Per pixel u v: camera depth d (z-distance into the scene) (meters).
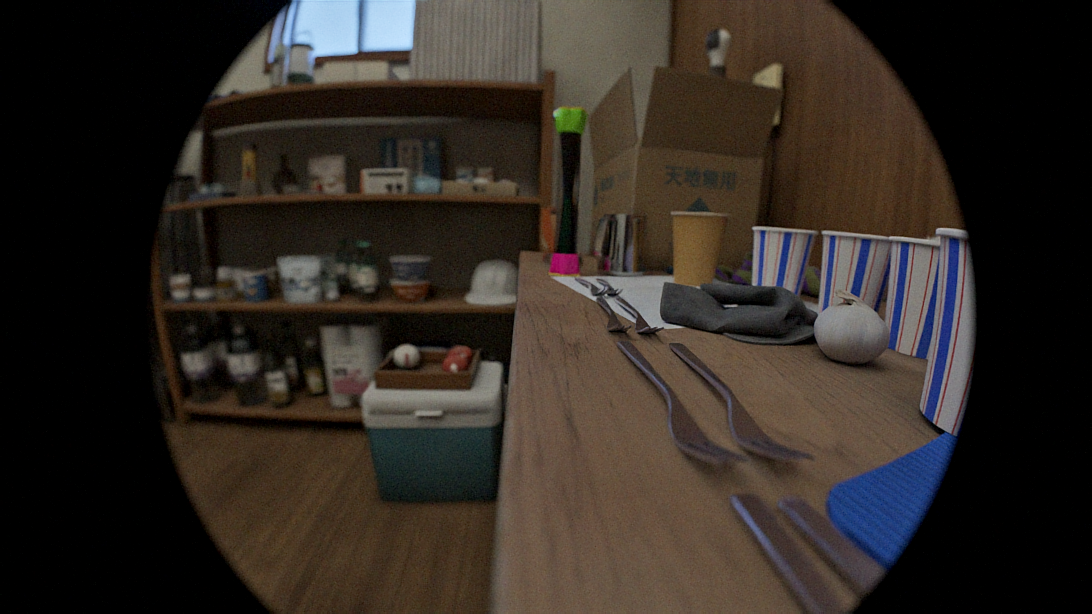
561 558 0.091
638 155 0.673
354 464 1.224
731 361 0.239
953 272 0.134
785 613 0.073
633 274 0.630
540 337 0.276
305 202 1.270
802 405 0.178
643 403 0.178
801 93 0.781
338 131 1.468
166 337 1.201
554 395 0.183
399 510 1.036
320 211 1.544
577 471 0.127
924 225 0.509
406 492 1.060
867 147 0.615
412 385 1.020
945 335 0.141
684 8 1.367
